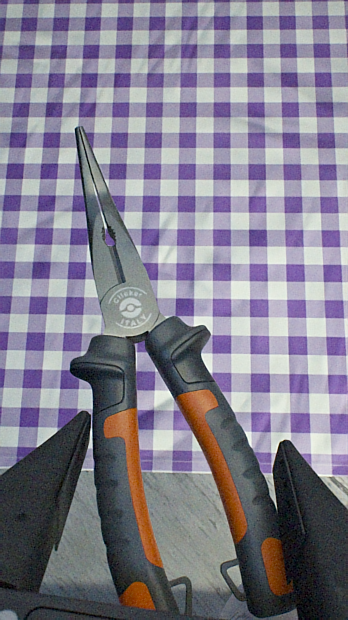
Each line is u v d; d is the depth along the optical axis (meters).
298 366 0.494
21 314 0.514
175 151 0.548
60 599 0.128
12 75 0.574
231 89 0.562
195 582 0.456
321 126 0.548
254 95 0.559
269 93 0.559
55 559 0.464
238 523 0.201
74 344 0.505
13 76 0.574
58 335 0.508
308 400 0.486
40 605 0.126
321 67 0.564
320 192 0.532
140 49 0.576
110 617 0.126
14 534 0.153
